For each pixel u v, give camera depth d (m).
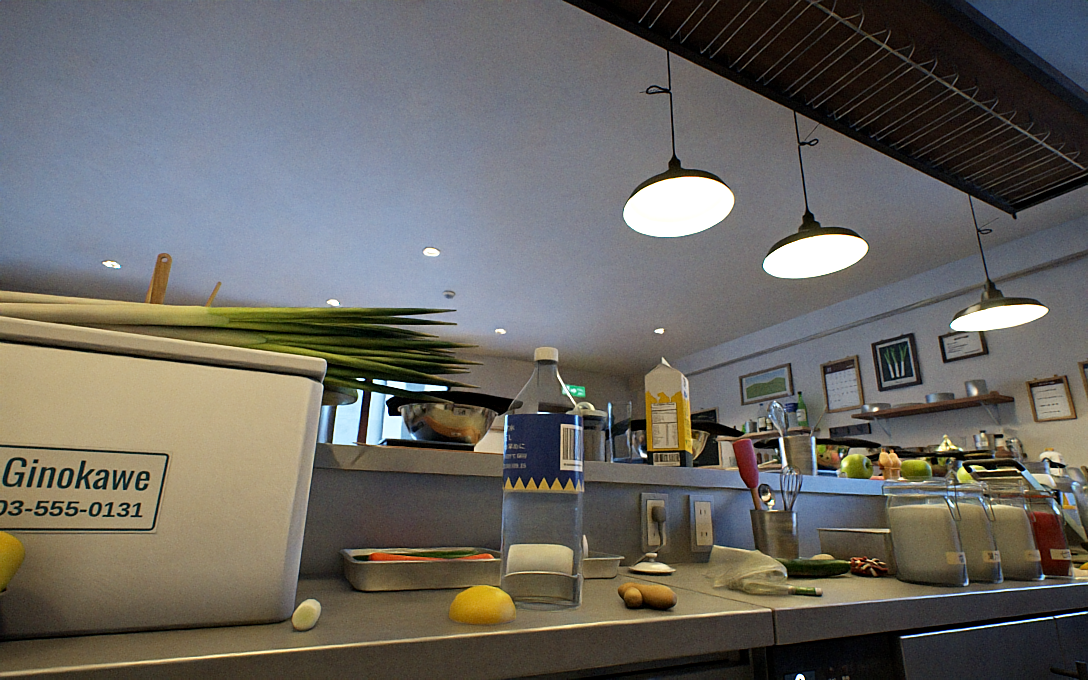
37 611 0.407
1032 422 2.986
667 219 1.626
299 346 0.664
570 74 1.975
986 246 3.155
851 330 4.051
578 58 1.903
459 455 0.930
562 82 2.013
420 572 0.677
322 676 0.403
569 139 2.325
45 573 0.414
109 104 2.185
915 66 1.515
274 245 3.363
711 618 0.570
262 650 0.392
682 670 0.588
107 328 0.573
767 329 4.643
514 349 5.480
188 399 0.483
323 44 1.872
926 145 1.842
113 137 2.385
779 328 4.526
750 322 4.525
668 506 1.124
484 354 5.690
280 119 2.246
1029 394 2.999
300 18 1.773
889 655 0.692
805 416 4.176
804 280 3.679
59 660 0.355
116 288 4.126
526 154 2.431
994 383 3.173
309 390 0.531
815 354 4.308
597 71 1.958
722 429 1.423
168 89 2.096
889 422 3.701
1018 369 3.076
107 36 1.861
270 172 2.612
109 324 0.574
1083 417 2.796
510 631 0.474
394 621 0.496
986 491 0.985
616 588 0.733
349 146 2.406
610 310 4.329
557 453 0.594
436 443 1.138
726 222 2.963
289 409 0.518
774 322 4.510
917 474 1.562
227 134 2.347
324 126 2.282
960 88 1.593
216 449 0.483
